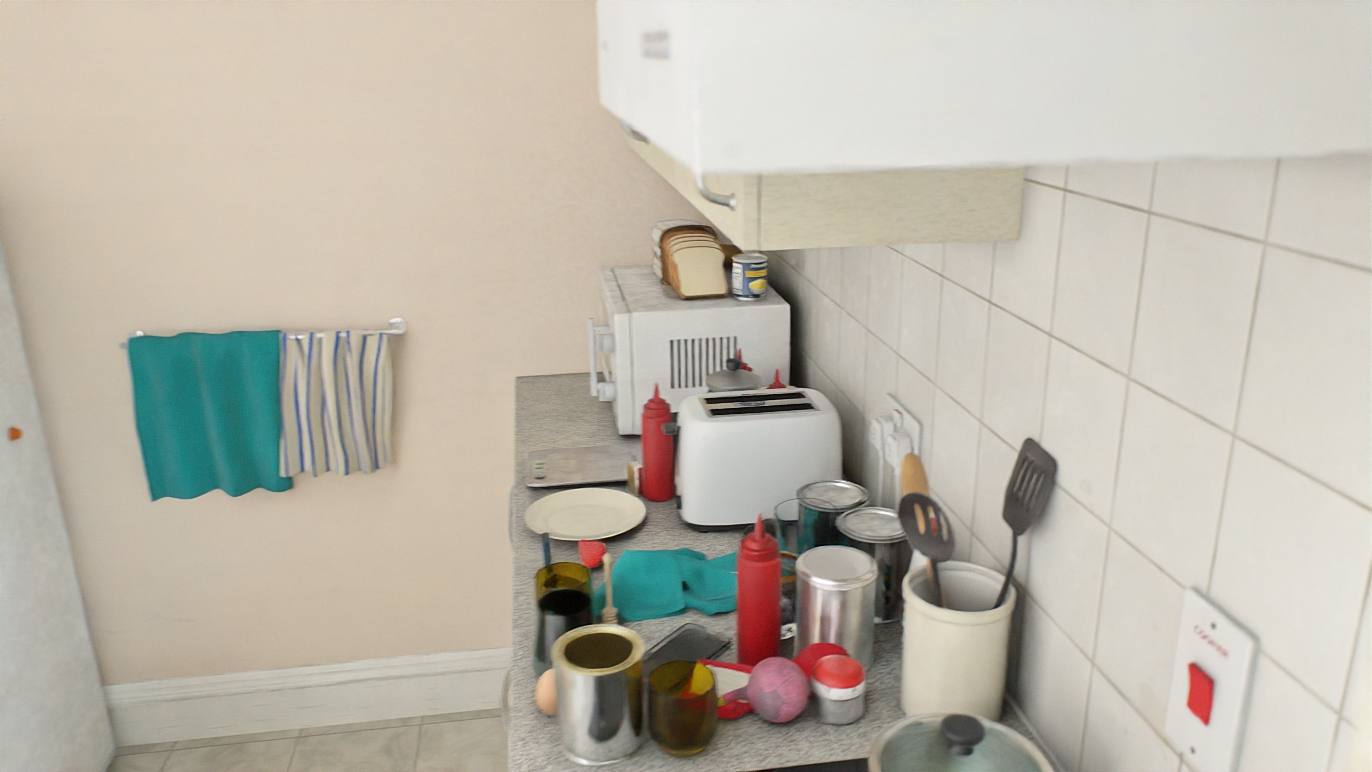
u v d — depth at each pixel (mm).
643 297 2129
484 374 2507
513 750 1181
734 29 463
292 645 2652
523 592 1522
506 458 2583
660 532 1703
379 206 2348
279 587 2597
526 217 2406
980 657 1161
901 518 1111
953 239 1156
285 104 2252
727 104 473
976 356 1299
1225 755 845
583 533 1692
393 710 2730
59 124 2197
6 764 2051
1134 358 954
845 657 1240
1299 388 749
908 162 494
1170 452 908
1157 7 489
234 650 2631
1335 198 704
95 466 2433
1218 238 827
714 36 463
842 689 1199
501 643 2741
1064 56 490
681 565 1514
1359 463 698
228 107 2237
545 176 2384
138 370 2306
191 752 2616
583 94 2340
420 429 2526
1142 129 507
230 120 2245
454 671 2722
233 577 2570
